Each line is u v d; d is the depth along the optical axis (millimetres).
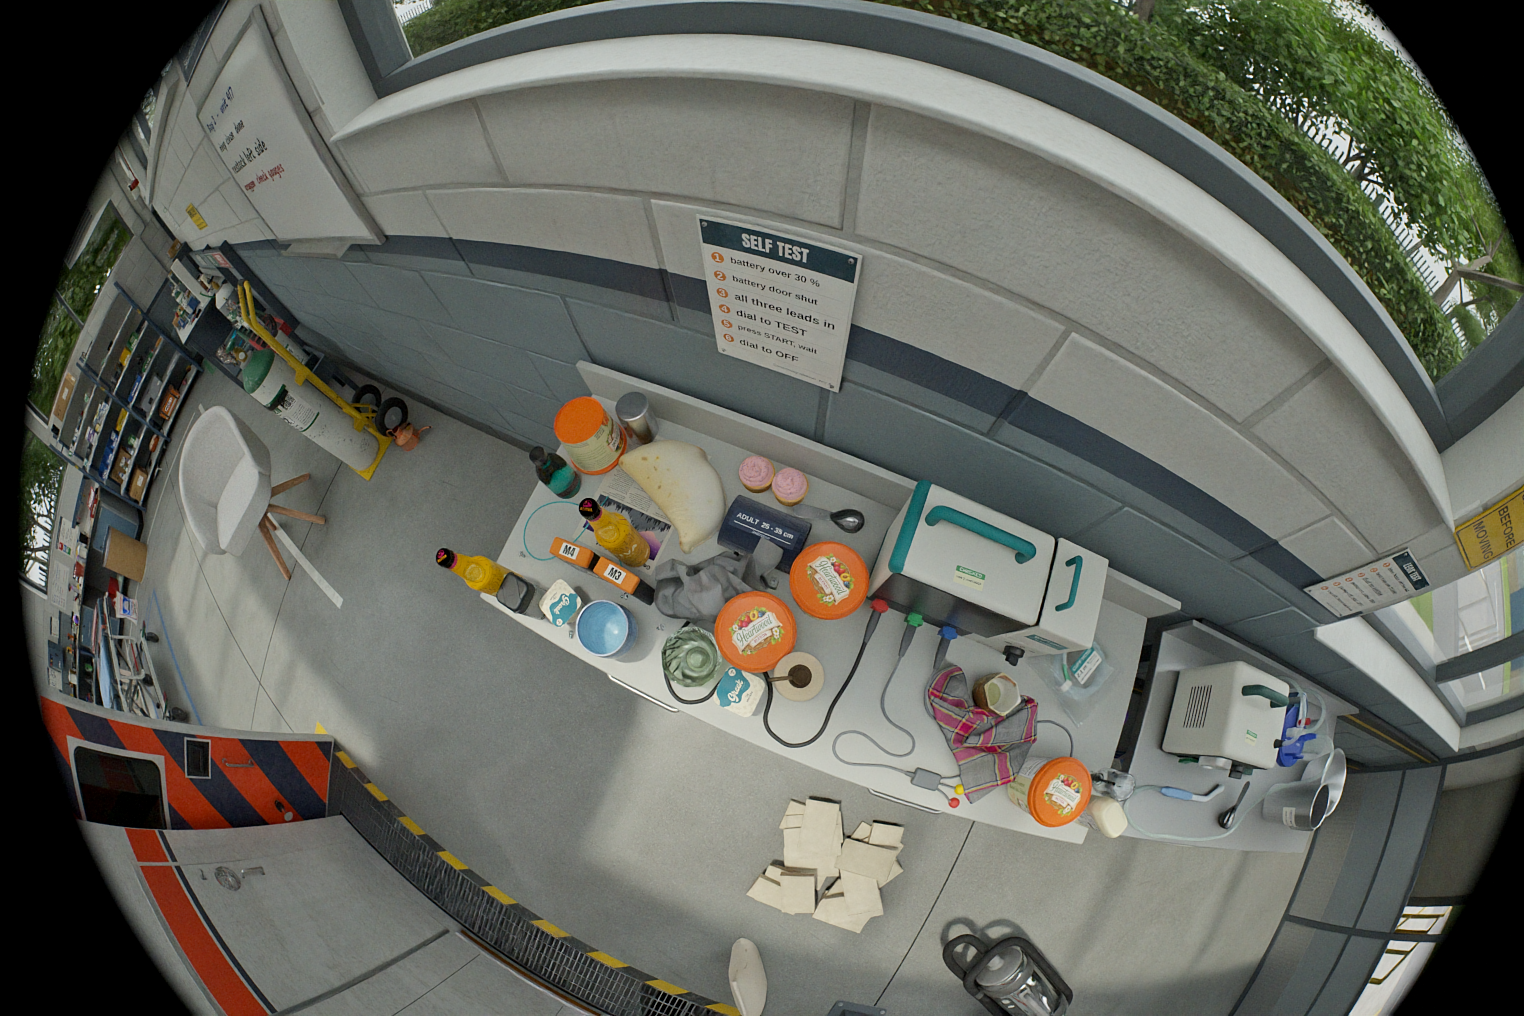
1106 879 1285
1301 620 530
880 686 742
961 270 380
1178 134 214
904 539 587
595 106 318
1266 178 1838
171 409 1827
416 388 1665
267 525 1571
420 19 2342
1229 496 432
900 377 556
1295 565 442
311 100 251
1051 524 702
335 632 1524
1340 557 365
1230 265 213
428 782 1364
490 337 896
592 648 697
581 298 652
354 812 1269
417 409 1885
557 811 1379
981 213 316
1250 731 524
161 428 1806
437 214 528
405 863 1227
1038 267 336
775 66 251
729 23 279
